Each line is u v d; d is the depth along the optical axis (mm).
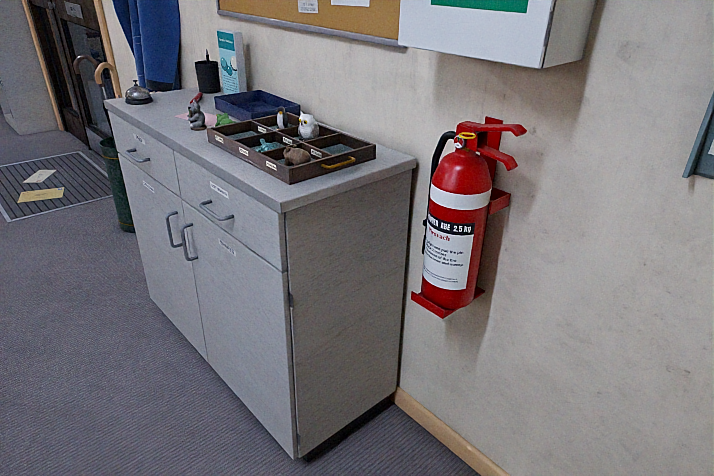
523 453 1331
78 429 1593
